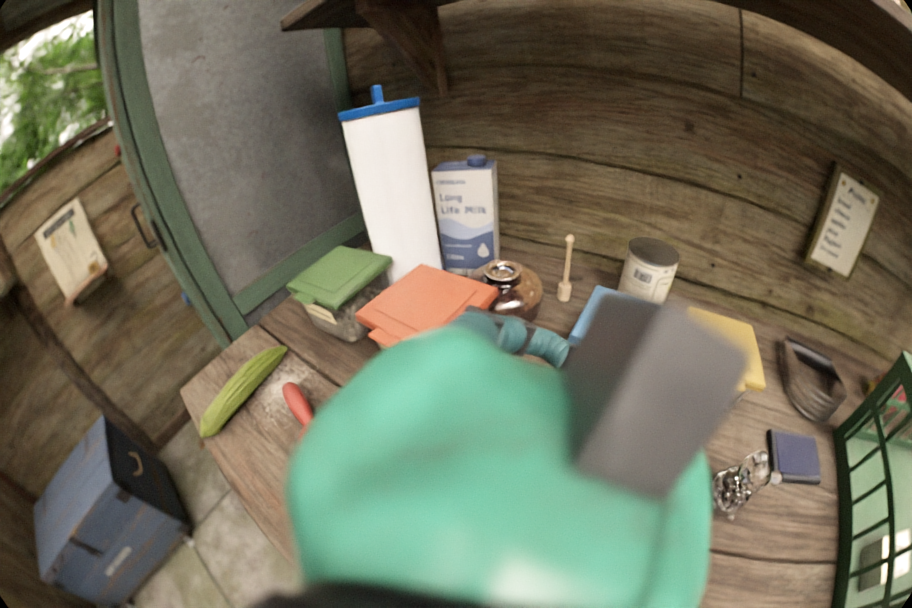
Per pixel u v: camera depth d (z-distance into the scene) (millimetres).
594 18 289
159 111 263
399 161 374
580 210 508
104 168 627
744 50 186
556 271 527
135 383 965
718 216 362
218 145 383
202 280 427
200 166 369
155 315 1049
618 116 372
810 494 135
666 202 409
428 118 553
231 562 703
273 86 422
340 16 320
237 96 373
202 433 295
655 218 434
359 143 354
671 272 337
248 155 441
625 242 489
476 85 464
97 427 610
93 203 630
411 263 472
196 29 240
